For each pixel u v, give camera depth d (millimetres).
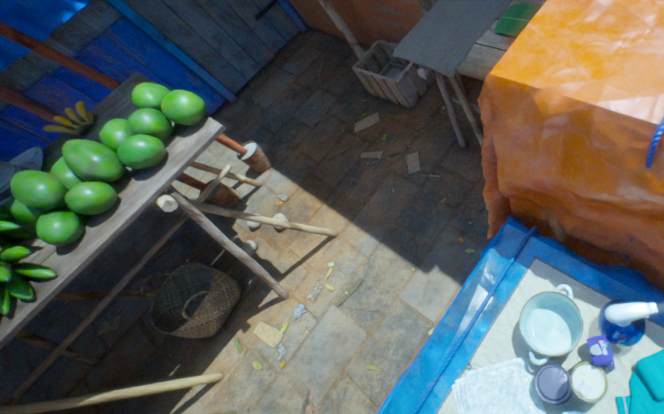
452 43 1578
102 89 2582
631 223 801
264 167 2624
